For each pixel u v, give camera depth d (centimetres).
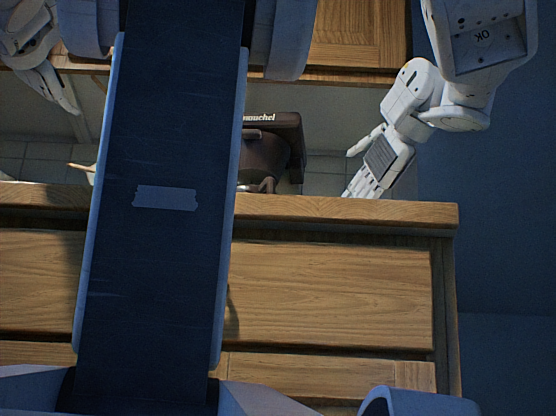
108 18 69.8
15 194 119.8
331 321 113.4
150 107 65.4
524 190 415.5
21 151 197.0
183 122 65.3
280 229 122.4
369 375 109.8
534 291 527.2
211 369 66.9
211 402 59.9
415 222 118.8
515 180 407.3
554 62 326.3
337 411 108.3
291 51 70.7
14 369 51.6
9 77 178.7
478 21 97.4
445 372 112.4
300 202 119.9
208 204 63.8
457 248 477.3
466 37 103.3
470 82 106.8
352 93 178.1
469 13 96.2
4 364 109.7
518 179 406.3
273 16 69.7
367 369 110.2
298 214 119.0
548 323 561.4
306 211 119.3
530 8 96.6
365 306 114.5
